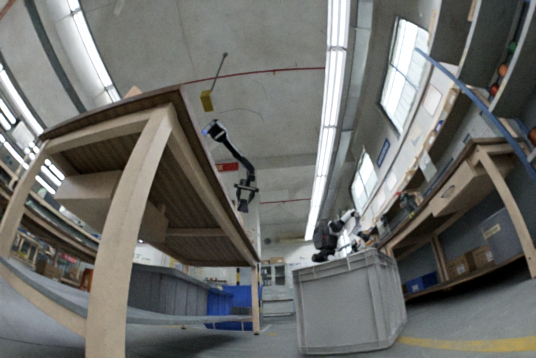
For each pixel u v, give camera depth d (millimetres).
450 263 1252
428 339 398
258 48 2819
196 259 1810
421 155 2098
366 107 3552
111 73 2740
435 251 1718
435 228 1715
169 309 611
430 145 1600
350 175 4914
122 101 507
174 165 733
